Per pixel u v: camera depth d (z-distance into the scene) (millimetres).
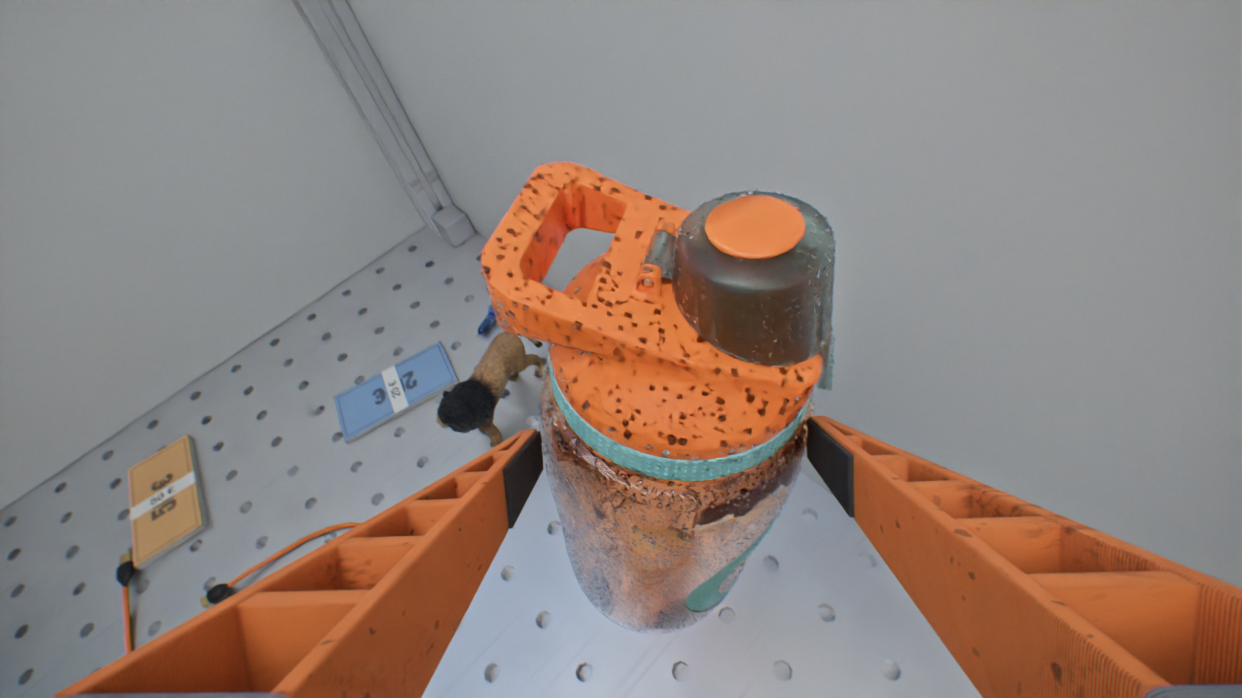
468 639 429
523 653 416
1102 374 203
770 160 257
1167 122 144
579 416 119
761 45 220
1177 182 150
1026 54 157
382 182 696
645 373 109
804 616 398
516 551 465
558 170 124
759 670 383
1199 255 157
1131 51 140
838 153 226
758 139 254
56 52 451
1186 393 185
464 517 90
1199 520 212
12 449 571
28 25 434
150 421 635
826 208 251
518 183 514
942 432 292
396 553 78
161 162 534
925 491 87
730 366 105
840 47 196
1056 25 148
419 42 472
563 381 119
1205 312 165
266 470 563
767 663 384
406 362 611
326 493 533
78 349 566
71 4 444
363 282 720
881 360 291
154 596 499
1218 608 55
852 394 332
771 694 373
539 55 346
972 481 87
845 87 205
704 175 301
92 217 520
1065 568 71
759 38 219
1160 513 224
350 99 619
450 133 565
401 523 92
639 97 299
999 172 184
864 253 251
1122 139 153
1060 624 51
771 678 379
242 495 549
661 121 298
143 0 470
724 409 108
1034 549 72
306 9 520
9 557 556
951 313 237
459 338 628
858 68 197
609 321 105
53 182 490
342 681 55
